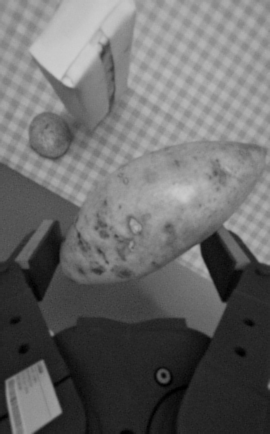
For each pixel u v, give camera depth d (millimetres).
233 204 89
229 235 104
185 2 393
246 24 404
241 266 88
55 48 215
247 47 411
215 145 90
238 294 64
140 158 96
